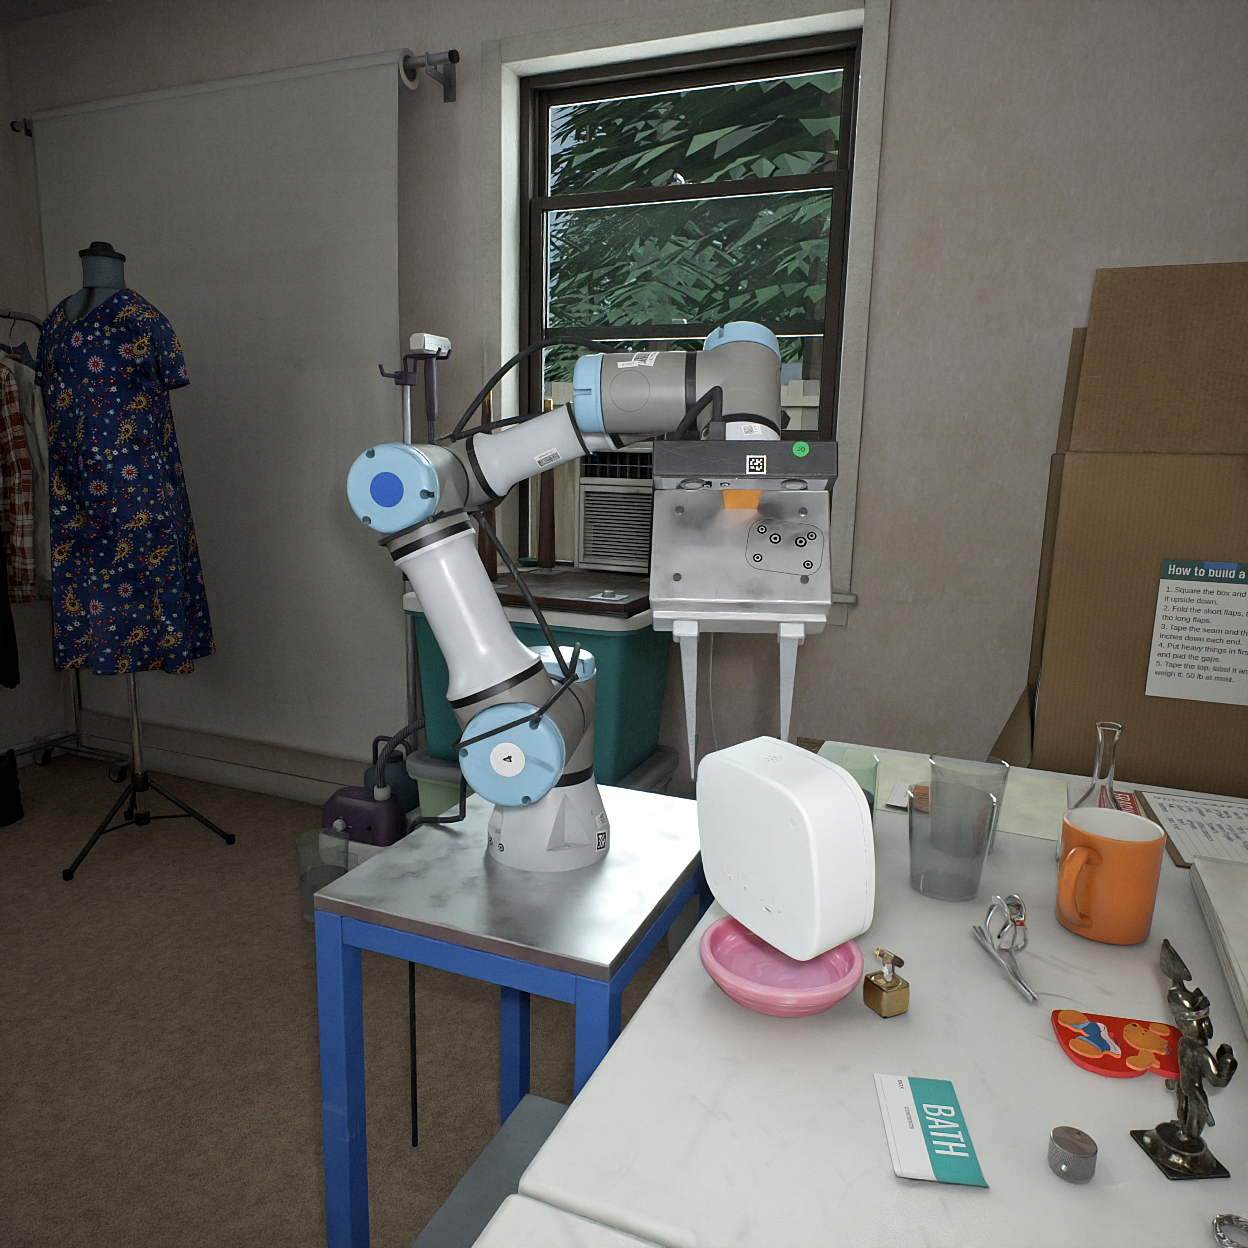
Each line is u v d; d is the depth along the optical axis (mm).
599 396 727
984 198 1993
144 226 2731
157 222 2709
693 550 660
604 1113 575
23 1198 1419
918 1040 655
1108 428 1391
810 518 663
